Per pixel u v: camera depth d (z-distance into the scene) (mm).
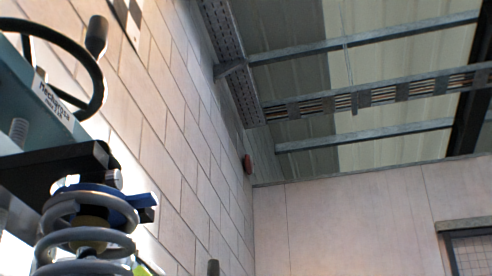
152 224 1636
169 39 2086
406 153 5715
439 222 3103
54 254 468
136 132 1599
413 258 3123
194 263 2045
